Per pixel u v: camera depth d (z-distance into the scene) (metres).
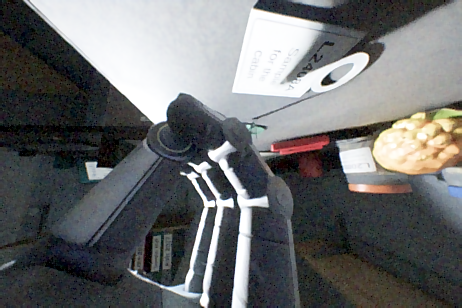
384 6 0.053
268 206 0.050
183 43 0.062
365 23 0.058
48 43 0.718
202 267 0.077
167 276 0.647
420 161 0.154
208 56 0.070
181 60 0.071
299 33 0.060
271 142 0.261
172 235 0.689
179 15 0.052
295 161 0.673
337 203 0.466
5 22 0.618
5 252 0.892
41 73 0.482
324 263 0.372
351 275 0.324
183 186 1.028
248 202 0.061
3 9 0.573
